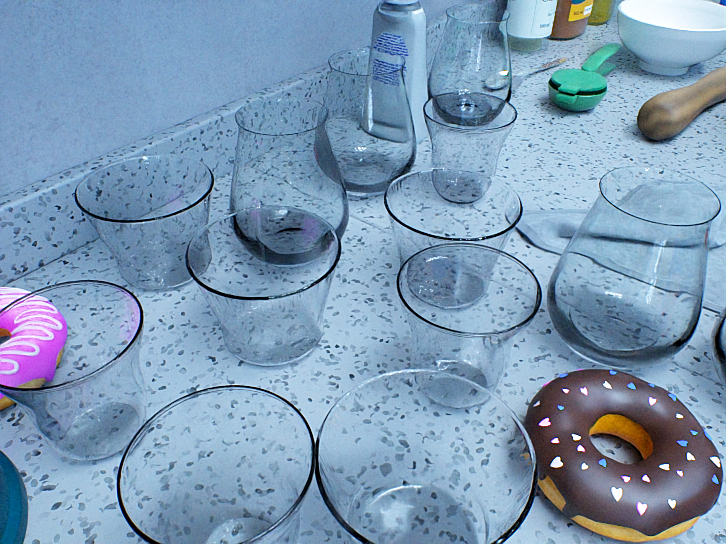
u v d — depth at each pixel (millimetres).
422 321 316
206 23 530
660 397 333
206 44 539
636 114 708
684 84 780
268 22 584
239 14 554
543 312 441
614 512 288
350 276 472
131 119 510
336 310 442
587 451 306
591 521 300
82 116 476
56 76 448
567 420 321
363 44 708
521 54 863
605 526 298
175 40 513
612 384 342
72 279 467
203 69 547
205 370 396
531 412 335
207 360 403
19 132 443
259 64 596
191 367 398
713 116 705
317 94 650
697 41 736
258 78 602
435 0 786
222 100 578
